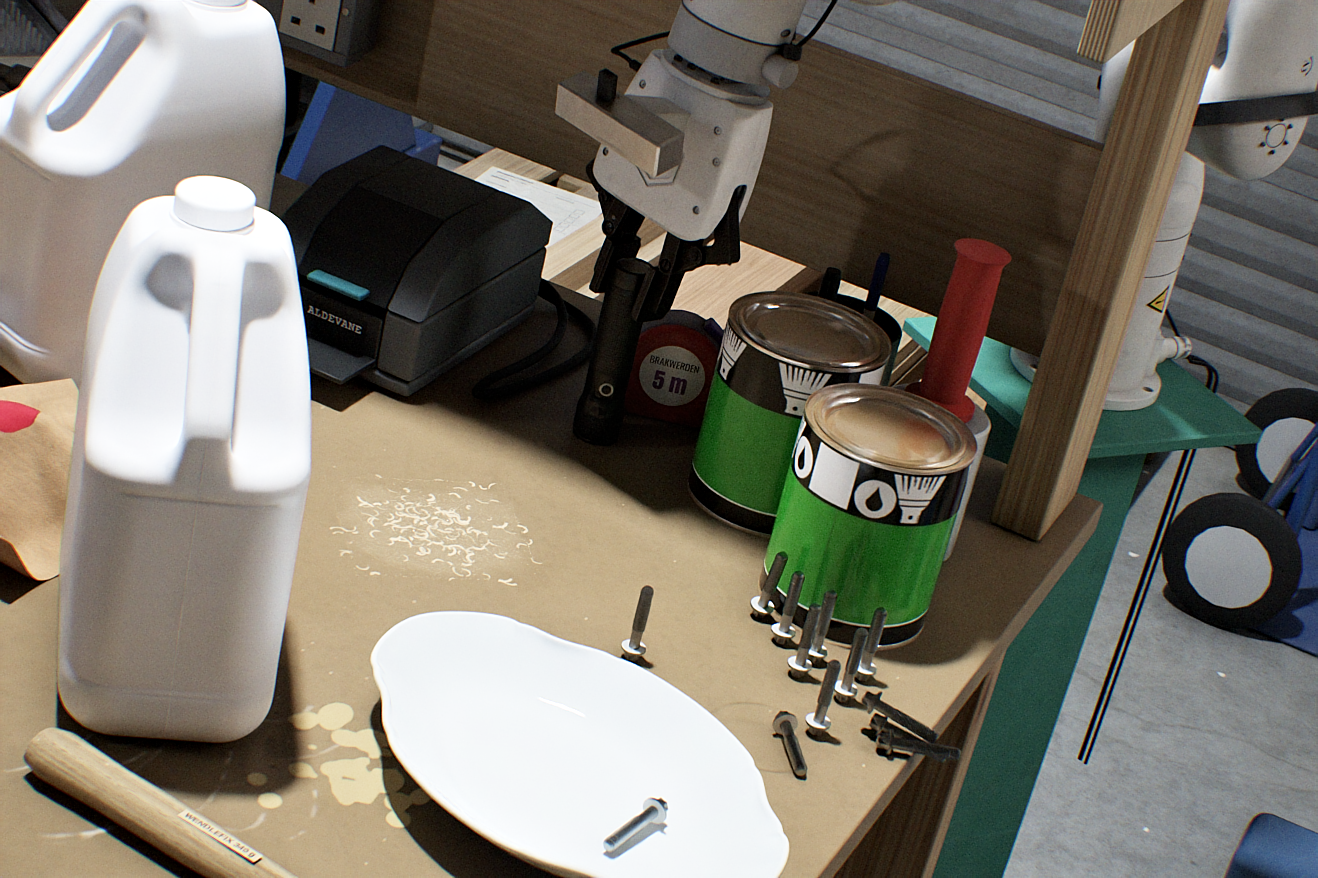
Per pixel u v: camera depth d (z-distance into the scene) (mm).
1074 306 1736
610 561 1662
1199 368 4192
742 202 1710
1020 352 2116
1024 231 1809
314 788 1384
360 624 1536
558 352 1913
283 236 1390
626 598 1626
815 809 1467
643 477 1771
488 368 1866
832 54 1826
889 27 4227
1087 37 1462
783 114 1857
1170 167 1729
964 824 2271
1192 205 2029
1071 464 1811
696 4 1658
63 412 1586
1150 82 1662
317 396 1774
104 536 1313
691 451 1819
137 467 1294
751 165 1696
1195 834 3179
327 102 3818
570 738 1460
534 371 1877
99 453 1299
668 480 1775
